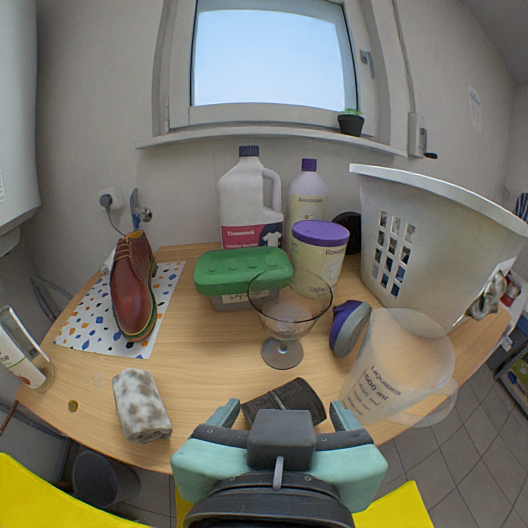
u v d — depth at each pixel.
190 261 0.508
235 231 0.434
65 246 0.545
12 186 0.157
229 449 0.070
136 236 0.426
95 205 0.497
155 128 0.435
